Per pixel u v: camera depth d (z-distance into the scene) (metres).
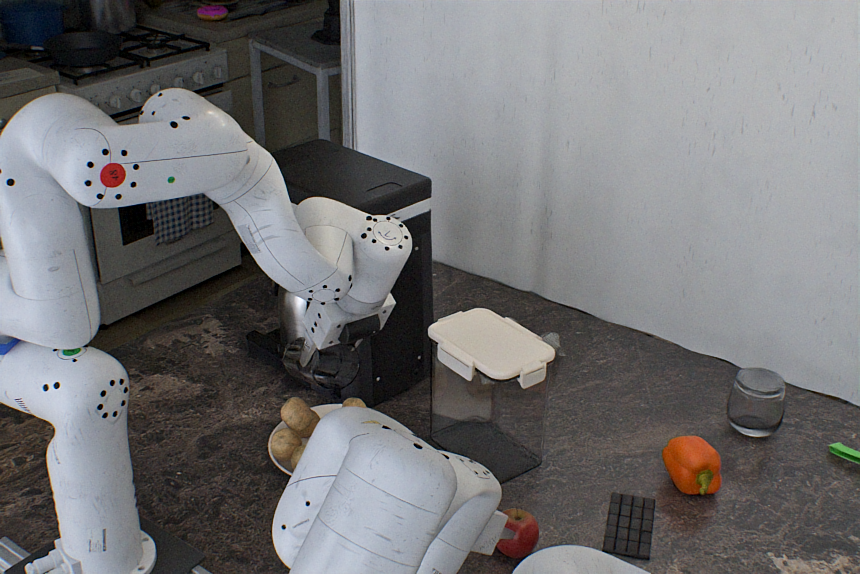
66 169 1.031
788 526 1.504
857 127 1.613
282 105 3.919
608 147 1.890
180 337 1.948
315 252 1.263
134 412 1.732
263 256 1.261
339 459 0.858
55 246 1.110
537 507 1.533
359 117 2.229
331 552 0.750
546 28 1.889
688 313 1.910
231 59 3.658
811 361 1.799
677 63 1.760
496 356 1.521
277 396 1.780
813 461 1.640
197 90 3.527
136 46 3.443
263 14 3.766
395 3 2.065
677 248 1.883
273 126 3.915
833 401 1.790
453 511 1.014
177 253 3.638
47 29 3.362
